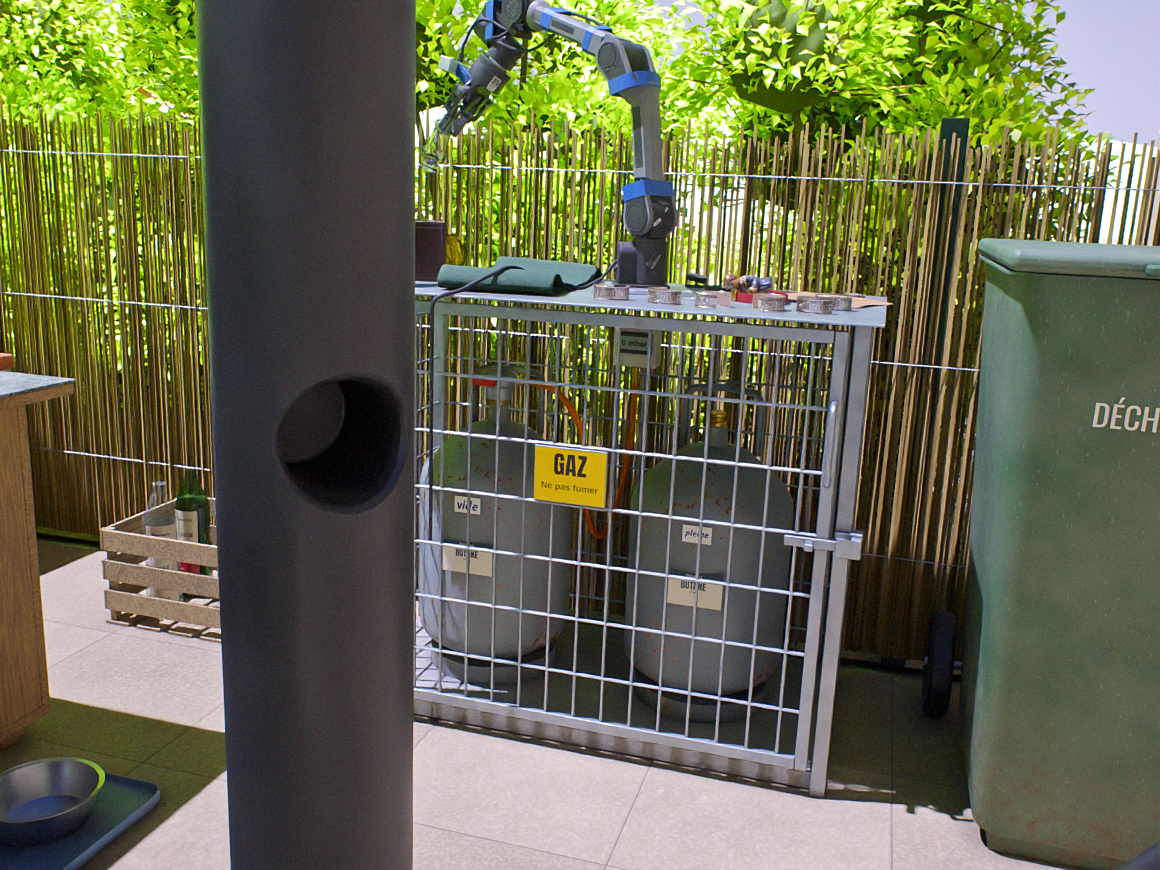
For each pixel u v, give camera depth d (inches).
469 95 79.57
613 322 63.49
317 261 5.31
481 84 79.19
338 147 5.22
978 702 62.00
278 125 5.13
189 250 96.19
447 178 87.75
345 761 5.99
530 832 61.67
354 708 5.95
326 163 5.22
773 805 65.44
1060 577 55.96
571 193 84.70
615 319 63.41
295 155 5.17
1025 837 60.34
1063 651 56.93
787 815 64.43
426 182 88.26
